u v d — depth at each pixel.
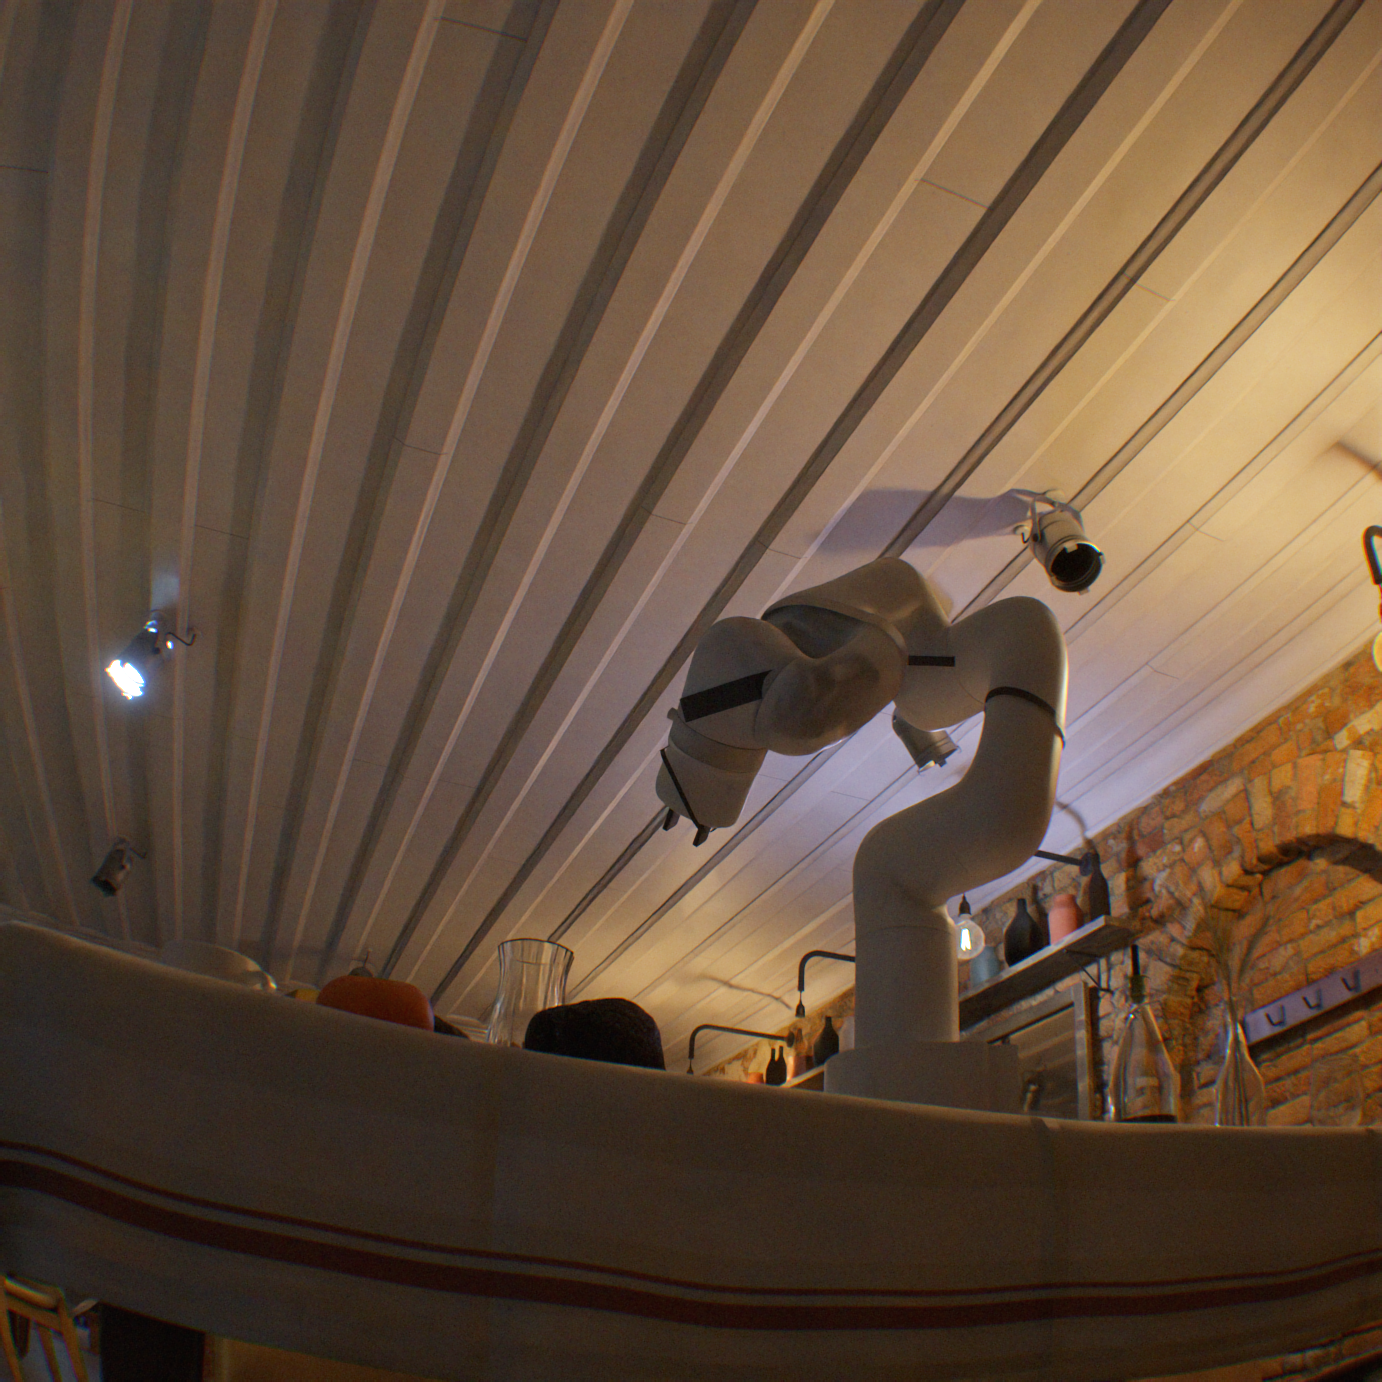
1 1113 0.494
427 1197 0.553
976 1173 0.660
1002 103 2.138
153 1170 0.502
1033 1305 0.630
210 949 0.690
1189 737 3.924
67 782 4.942
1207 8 1.835
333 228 2.461
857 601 1.025
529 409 2.957
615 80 2.164
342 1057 0.571
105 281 2.597
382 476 3.189
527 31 2.070
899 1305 0.605
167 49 2.049
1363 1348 2.432
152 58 2.063
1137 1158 0.705
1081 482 3.043
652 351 2.776
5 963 0.523
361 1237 0.530
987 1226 0.647
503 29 2.066
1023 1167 0.674
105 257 2.532
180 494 3.239
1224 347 2.589
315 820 4.975
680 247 2.487
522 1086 0.598
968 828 0.901
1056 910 4.178
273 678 4.064
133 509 3.338
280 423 2.990
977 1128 0.677
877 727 4.075
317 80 2.155
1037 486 3.071
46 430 3.027
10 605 3.770
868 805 4.585
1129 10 1.903
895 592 1.066
